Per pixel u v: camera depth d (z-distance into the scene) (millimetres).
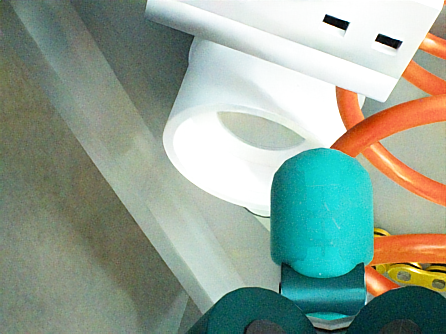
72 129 390
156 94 392
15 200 508
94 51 378
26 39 347
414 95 348
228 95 307
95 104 387
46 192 534
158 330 659
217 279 498
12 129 504
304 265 189
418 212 411
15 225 509
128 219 618
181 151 342
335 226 189
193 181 351
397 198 406
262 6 184
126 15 355
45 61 356
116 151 403
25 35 345
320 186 189
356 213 191
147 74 382
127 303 619
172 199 449
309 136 308
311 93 312
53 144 539
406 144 373
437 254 196
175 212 453
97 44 375
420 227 420
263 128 362
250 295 133
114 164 404
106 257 594
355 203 191
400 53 184
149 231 446
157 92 391
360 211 191
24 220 516
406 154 379
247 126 360
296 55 193
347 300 187
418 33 178
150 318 648
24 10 341
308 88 312
